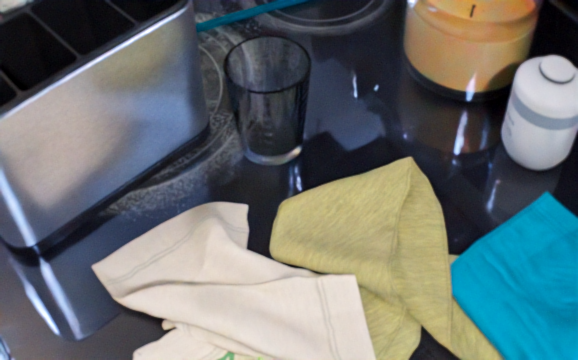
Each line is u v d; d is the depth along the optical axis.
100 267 0.492
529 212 0.511
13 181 0.446
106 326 0.468
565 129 0.495
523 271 0.474
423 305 0.452
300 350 0.425
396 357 0.444
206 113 0.551
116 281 0.483
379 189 0.516
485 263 0.476
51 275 0.493
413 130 0.566
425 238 0.499
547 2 0.645
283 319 0.445
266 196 0.530
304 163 0.549
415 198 0.522
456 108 0.580
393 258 0.463
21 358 0.453
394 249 0.480
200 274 0.485
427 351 0.450
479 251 0.486
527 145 0.516
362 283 0.454
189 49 0.491
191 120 0.536
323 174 0.542
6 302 0.480
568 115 0.485
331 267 0.462
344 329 0.439
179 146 0.544
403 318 0.455
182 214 0.518
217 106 0.588
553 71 0.484
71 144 0.464
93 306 0.477
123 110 0.480
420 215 0.512
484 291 0.457
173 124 0.525
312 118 0.577
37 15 0.479
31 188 0.460
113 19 0.477
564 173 0.535
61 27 0.500
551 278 0.469
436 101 0.585
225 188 0.536
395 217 0.508
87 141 0.473
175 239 0.505
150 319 0.471
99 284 0.488
